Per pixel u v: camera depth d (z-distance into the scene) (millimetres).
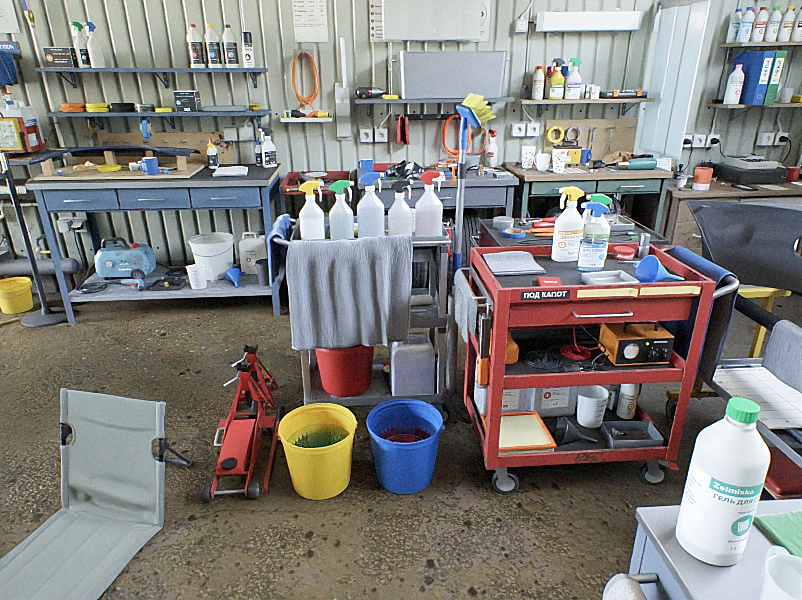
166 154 3636
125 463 1988
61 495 2056
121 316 3651
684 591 769
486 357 1864
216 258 3686
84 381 2898
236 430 2277
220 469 2085
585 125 3870
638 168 3545
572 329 2262
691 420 2549
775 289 2303
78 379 2918
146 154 3489
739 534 765
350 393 2472
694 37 3727
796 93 3924
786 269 2146
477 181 3424
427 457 2062
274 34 3519
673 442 2024
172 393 2785
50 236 3328
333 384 2456
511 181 3441
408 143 3704
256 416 2427
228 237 3866
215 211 3913
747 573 780
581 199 4092
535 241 2257
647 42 3725
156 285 3583
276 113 3696
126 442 1976
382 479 2126
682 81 3829
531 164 3665
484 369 1885
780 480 2008
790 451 1848
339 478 2080
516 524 1975
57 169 3460
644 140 3963
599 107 3850
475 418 2209
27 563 1832
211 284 3680
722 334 1965
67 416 2015
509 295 1747
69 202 3254
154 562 1841
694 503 783
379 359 2739
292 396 2750
